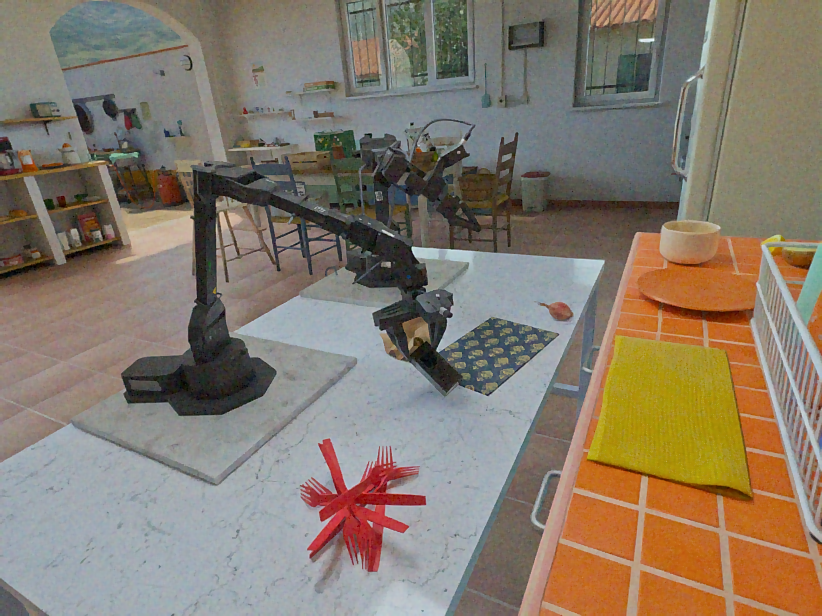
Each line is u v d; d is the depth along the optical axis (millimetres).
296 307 1396
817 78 1328
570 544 343
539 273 1494
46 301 3807
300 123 6568
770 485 376
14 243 4775
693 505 364
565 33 4726
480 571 1350
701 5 4177
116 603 575
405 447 794
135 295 3768
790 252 774
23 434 2145
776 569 313
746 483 372
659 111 4622
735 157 1483
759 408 463
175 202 7570
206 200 804
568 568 325
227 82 6773
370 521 620
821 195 1424
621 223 4565
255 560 616
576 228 4530
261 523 670
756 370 522
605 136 4919
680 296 692
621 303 707
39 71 4779
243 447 801
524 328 1147
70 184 5156
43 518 712
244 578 593
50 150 4950
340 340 1176
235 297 3546
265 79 6548
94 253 5138
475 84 5389
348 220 804
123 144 8045
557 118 5060
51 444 879
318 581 581
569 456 425
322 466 767
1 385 2583
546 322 1177
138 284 4020
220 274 4095
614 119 4822
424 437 813
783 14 1310
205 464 769
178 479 766
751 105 1417
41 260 4670
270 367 1027
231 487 740
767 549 326
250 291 3640
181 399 937
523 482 1645
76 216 5102
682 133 4606
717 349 563
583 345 1658
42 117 4721
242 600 566
